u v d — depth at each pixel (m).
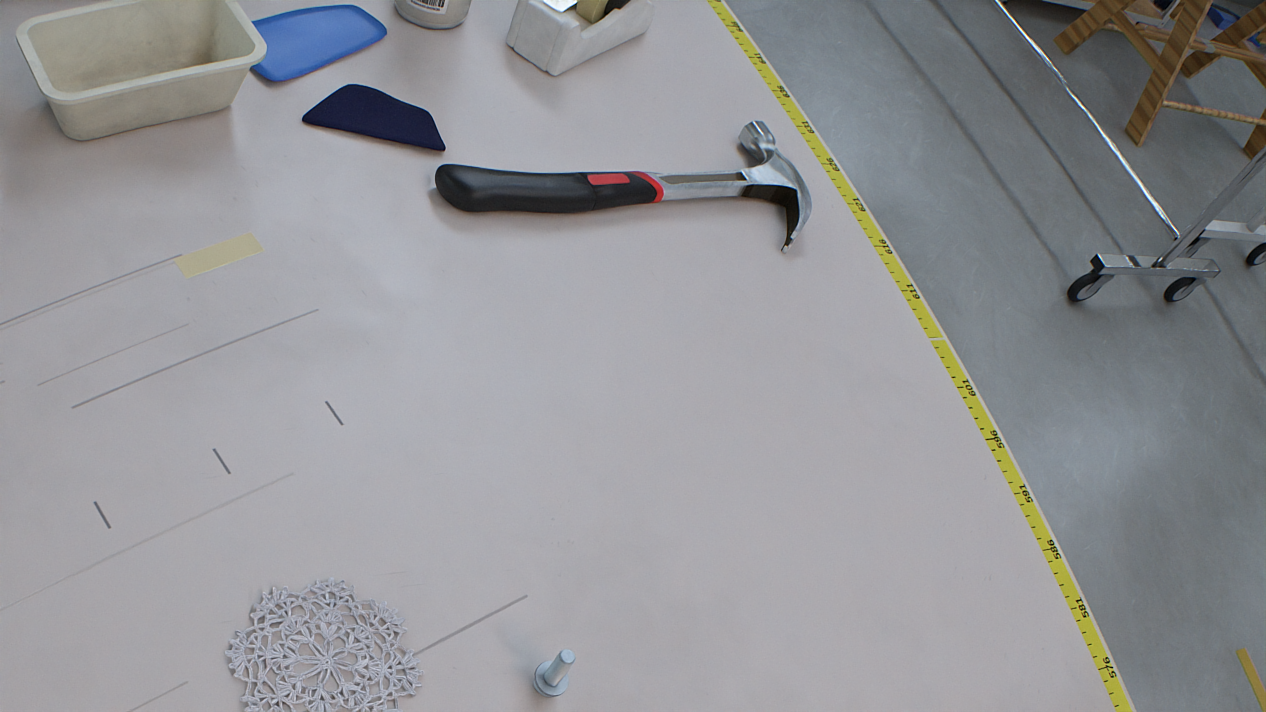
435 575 0.675
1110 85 2.851
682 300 0.802
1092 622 0.767
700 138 0.886
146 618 0.632
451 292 0.762
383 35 0.857
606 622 0.685
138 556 0.645
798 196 0.844
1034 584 0.769
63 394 0.677
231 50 0.778
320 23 0.852
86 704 0.608
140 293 0.716
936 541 0.763
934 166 2.413
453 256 0.776
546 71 0.883
